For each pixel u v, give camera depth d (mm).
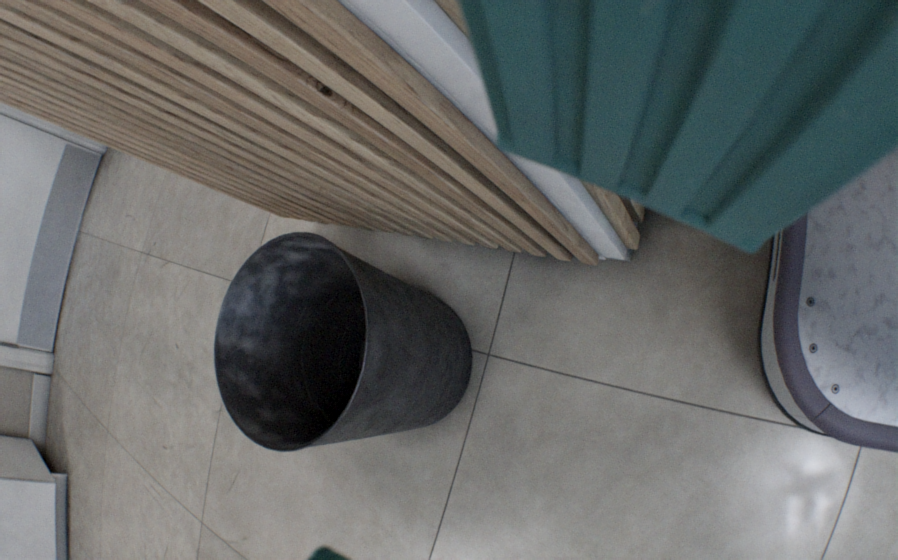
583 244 590
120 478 1325
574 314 762
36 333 1715
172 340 1268
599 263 758
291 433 679
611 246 592
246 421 654
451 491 797
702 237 685
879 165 352
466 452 800
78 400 1573
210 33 254
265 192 739
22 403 1666
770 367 468
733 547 562
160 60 302
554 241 610
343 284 818
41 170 1630
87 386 1540
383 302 617
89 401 1514
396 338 620
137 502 1255
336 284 812
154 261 1401
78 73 346
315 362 846
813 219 387
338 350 892
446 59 269
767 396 592
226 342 706
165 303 1321
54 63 323
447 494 800
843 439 340
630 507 655
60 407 1678
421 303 728
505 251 841
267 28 241
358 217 760
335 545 884
